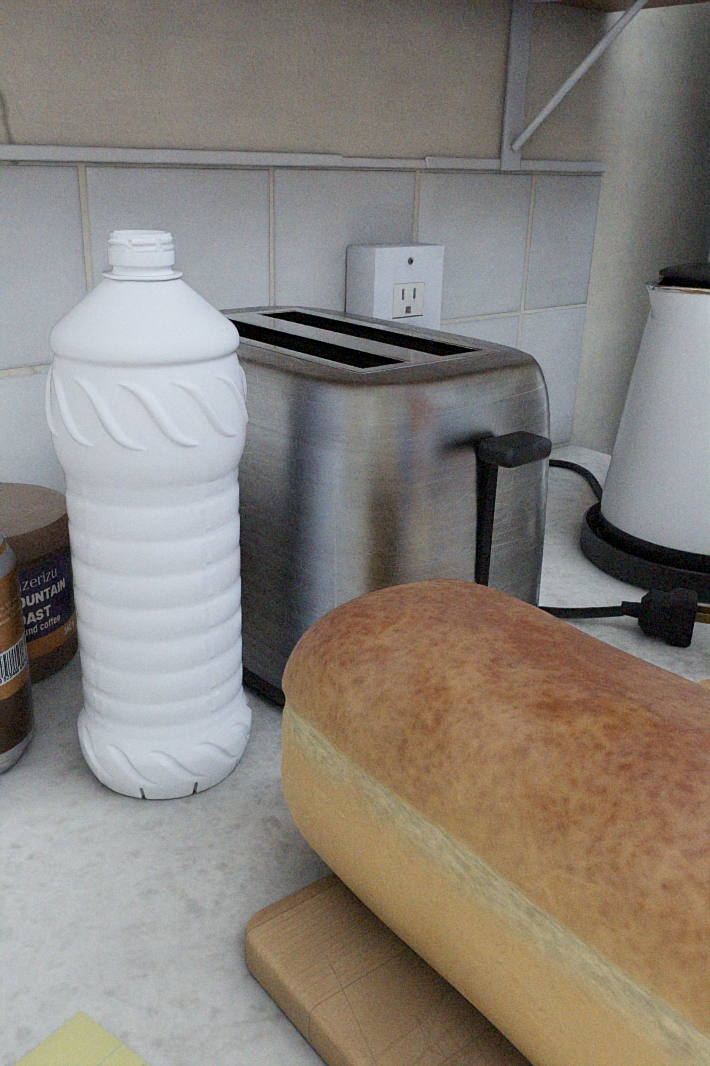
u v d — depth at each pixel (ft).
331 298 2.528
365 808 1.059
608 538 2.384
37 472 2.139
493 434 1.563
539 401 1.640
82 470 1.288
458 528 1.559
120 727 1.436
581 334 3.275
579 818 0.833
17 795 1.483
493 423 1.559
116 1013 1.113
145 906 1.272
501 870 0.881
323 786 1.124
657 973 0.757
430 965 1.072
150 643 1.375
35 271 2.002
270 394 1.544
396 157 2.533
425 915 0.997
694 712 0.933
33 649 1.761
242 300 2.351
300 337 1.804
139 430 1.244
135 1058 1.056
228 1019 1.109
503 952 0.911
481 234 2.819
